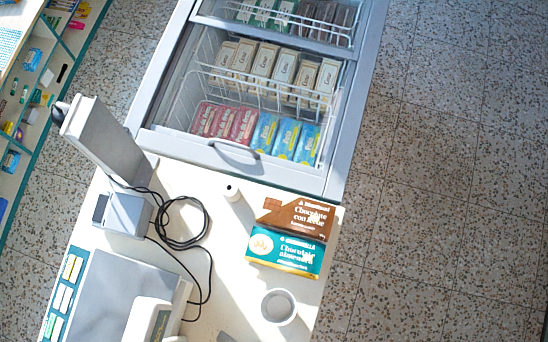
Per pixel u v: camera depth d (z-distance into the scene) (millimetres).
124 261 895
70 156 2019
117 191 1042
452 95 2117
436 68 2161
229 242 1008
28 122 1927
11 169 1864
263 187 1047
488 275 1859
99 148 841
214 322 955
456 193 1971
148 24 2236
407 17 2252
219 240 1009
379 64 2164
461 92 2123
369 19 1235
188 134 1147
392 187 1979
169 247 997
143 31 2223
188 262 994
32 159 1931
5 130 1727
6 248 1883
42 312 1801
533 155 2027
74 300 889
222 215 1027
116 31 2226
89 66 2164
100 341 844
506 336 1776
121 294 874
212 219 1024
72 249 955
